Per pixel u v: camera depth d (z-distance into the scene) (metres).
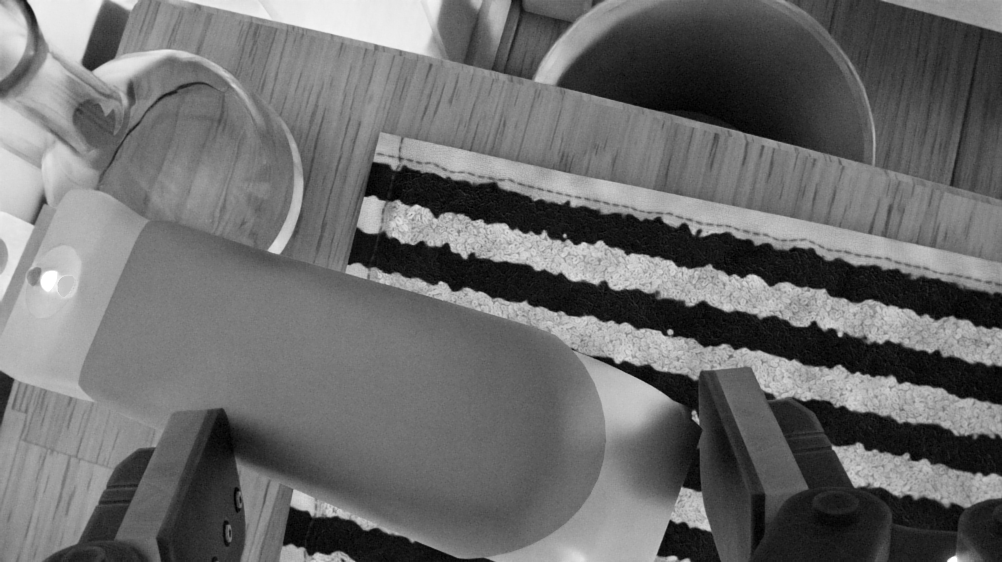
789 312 0.379
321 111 0.403
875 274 0.379
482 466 0.156
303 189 0.399
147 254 0.207
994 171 1.133
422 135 0.399
